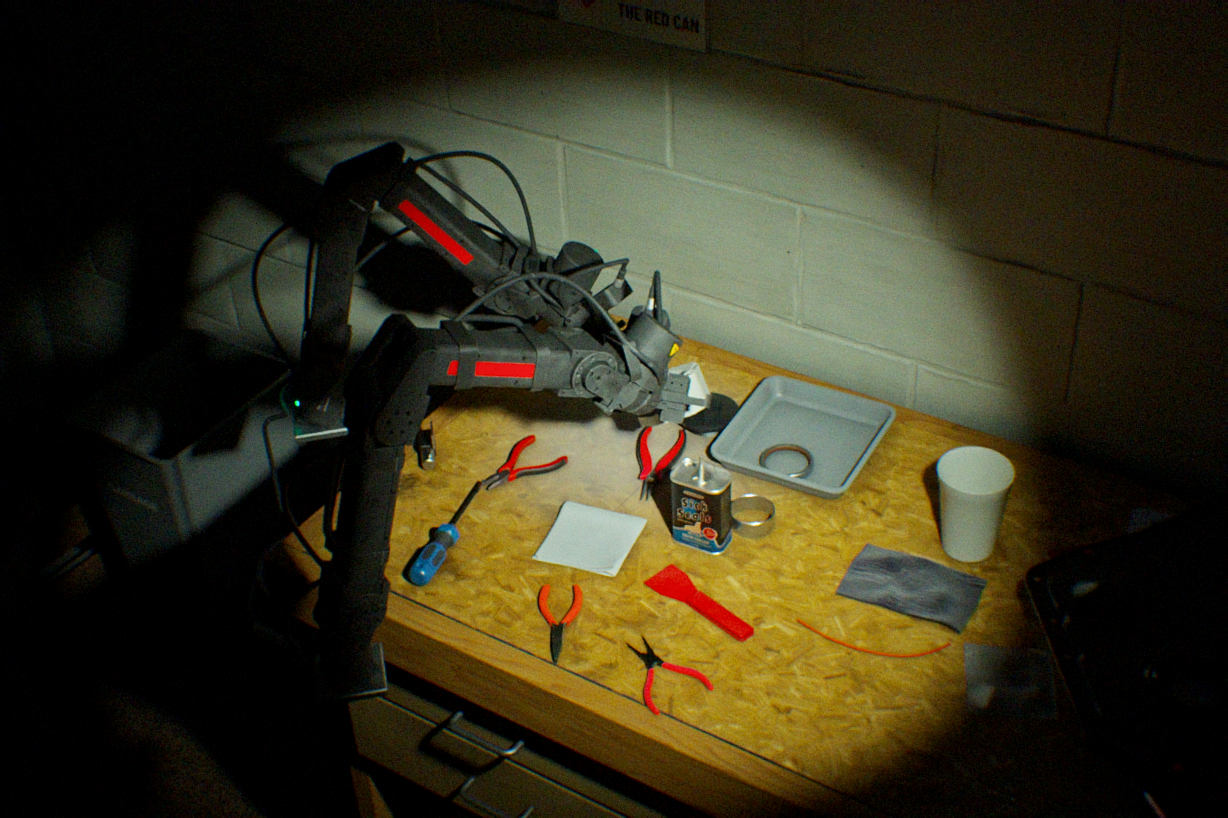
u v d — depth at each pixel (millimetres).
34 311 3589
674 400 2020
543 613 2021
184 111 2947
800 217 2292
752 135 2262
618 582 2068
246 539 3165
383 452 1779
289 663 3174
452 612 2041
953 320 2235
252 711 3146
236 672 3232
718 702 1896
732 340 2486
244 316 3180
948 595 2006
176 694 3193
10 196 3432
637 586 2060
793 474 2199
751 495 2154
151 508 3023
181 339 3213
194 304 3256
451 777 2211
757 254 2370
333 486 1830
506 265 2181
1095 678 1780
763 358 2470
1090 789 1765
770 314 2419
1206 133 1893
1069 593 1884
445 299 2815
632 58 2308
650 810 1980
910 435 2275
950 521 2032
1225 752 1688
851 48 2100
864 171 2189
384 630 2065
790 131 2223
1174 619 1846
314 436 2336
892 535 2111
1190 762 1683
